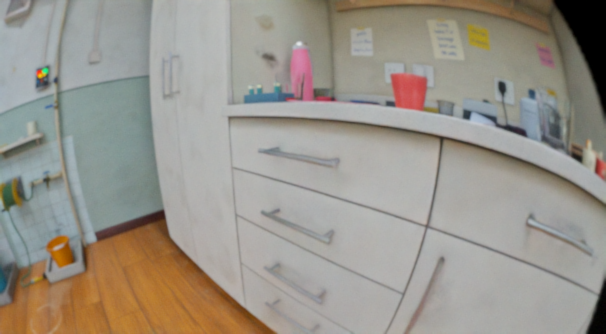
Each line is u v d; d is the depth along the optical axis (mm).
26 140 917
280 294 715
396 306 410
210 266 1089
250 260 791
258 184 648
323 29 827
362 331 495
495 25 310
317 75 872
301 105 441
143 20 1309
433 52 577
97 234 1554
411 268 373
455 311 302
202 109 768
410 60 663
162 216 1932
